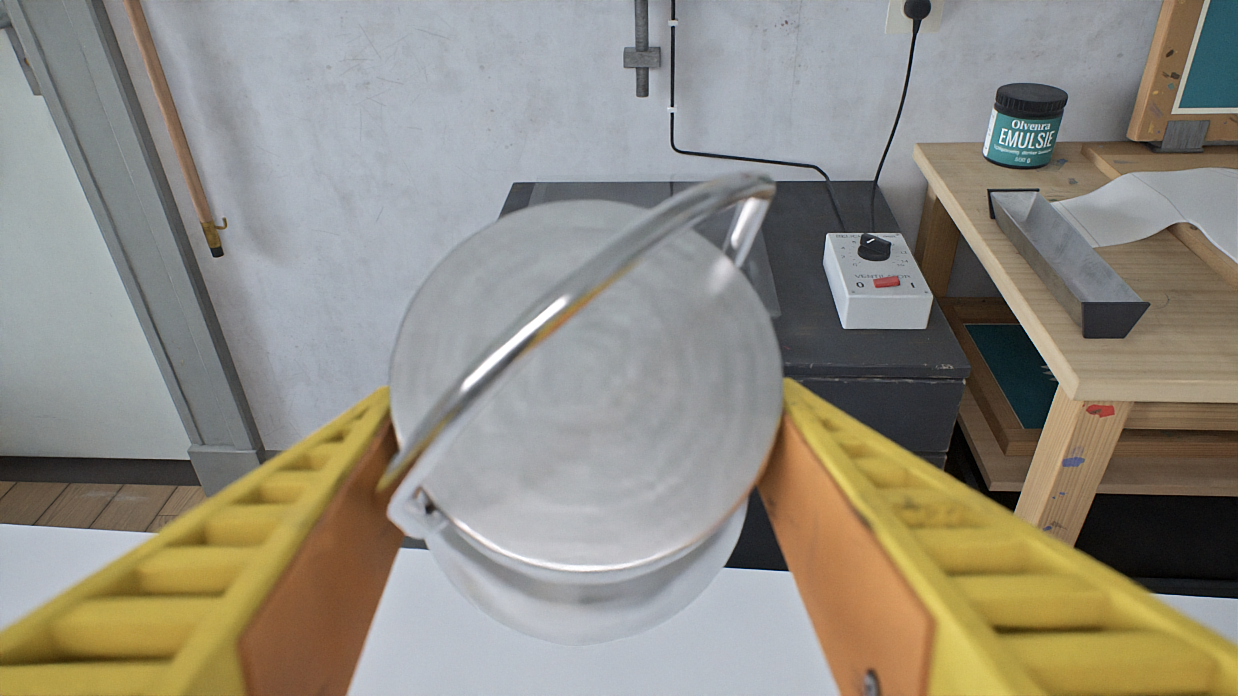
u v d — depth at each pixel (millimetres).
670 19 1296
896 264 1051
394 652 673
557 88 1379
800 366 962
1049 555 76
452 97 1400
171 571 76
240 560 77
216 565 76
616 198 1311
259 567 75
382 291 1633
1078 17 1262
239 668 67
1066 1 1251
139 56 1396
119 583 74
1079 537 1472
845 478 93
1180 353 852
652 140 1419
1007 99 1235
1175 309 923
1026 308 941
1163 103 1222
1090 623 71
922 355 967
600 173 1460
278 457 101
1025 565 79
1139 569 1408
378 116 1428
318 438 107
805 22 1293
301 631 78
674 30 1300
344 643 92
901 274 1029
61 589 739
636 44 1304
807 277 1132
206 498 1949
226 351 1733
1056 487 941
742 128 1396
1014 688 58
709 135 1407
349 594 94
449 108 1411
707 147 1419
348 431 112
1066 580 72
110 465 2053
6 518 1915
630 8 1299
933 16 1274
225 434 1860
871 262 1058
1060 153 1322
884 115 1368
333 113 1430
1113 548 1449
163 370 1769
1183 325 895
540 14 1313
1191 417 891
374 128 1441
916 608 70
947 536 80
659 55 1303
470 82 1383
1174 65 1196
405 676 654
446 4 1314
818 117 1377
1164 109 1226
